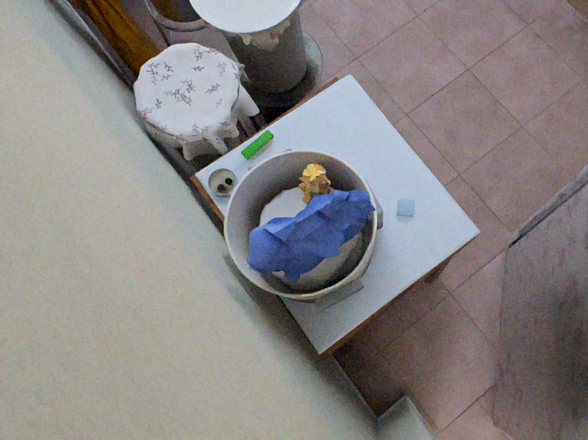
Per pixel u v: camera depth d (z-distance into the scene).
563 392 1.038
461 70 1.975
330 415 0.835
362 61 1.992
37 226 0.324
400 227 1.146
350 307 1.098
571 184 1.184
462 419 1.630
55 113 0.571
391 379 1.665
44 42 0.854
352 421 1.032
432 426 1.625
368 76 1.974
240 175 1.185
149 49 1.618
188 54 1.234
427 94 1.949
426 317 1.718
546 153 1.875
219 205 1.166
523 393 1.311
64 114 0.606
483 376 1.664
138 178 0.739
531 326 1.323
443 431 1.621
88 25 2.018
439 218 1.149
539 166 1.862
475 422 1.627
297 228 0.765
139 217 0.579
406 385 1.660
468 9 2.049
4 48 0.589
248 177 0.962
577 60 1.979
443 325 1.710
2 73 0.507
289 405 0.612
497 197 1.831
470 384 1.658
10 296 0.246
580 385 0.958
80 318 0.290
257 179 0.995
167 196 0.861
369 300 1.102
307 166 0.955
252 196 1.022
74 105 0.696
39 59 0.713
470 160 1.872
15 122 0.431
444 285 1.747
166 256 0.566
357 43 2.014
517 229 1.654
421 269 1.119
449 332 1.704
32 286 0.269
